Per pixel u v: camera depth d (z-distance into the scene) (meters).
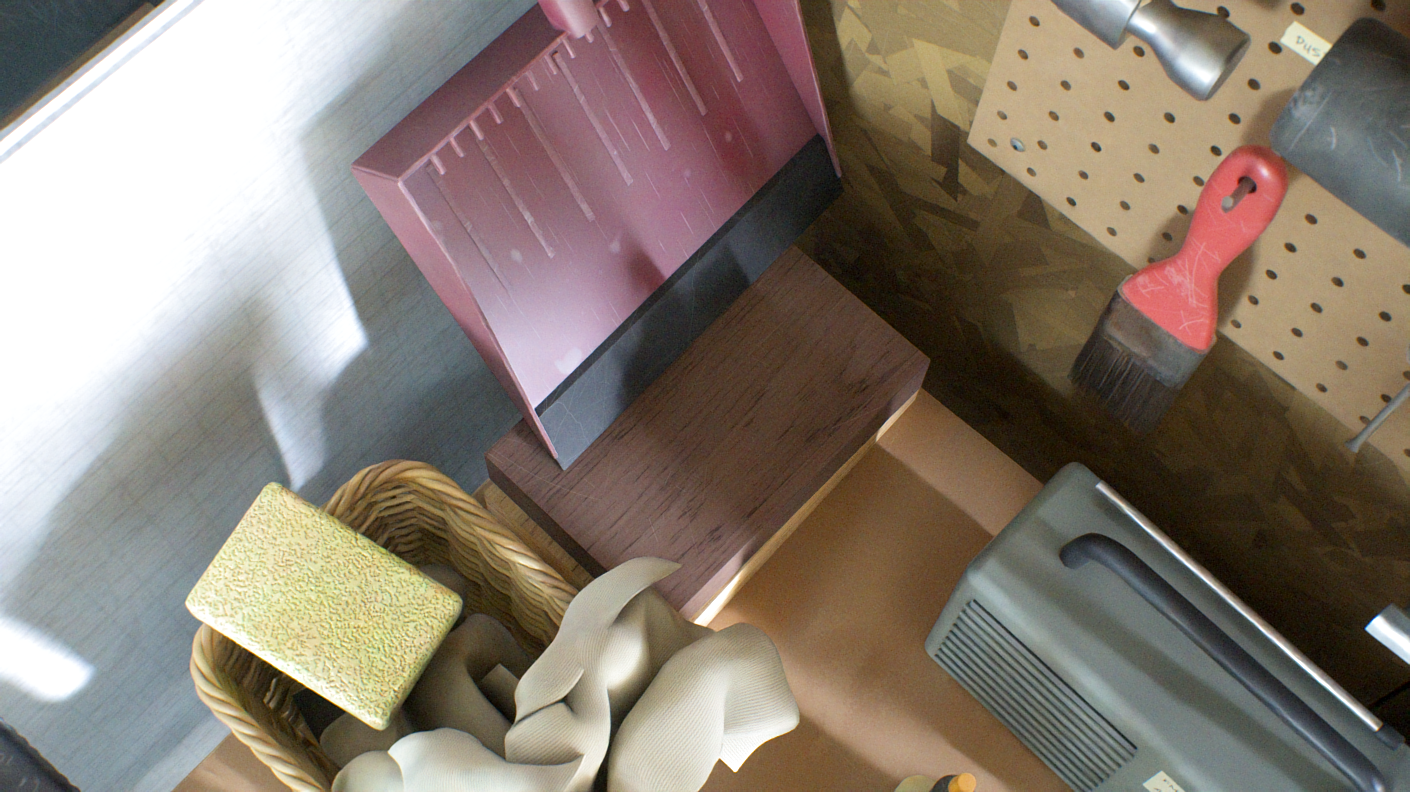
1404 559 0.905
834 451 0.929
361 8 0.768
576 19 0.788
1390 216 0.574
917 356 0.954
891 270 1.084
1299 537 0.965
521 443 0.926
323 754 0.926
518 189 0.850
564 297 0.885
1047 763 0.915
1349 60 0.565
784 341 0.955
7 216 0.671
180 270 0.785
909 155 0.968
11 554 0.822
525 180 0.851
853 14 0.905
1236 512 0.995
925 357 0.953
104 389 0.797
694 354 0.950
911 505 0.999
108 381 0.796
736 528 0.910
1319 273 0.747
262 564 0.777
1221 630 0.776
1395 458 0.805
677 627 0.795
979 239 0.980
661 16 0.877
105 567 0.900
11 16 0.893
